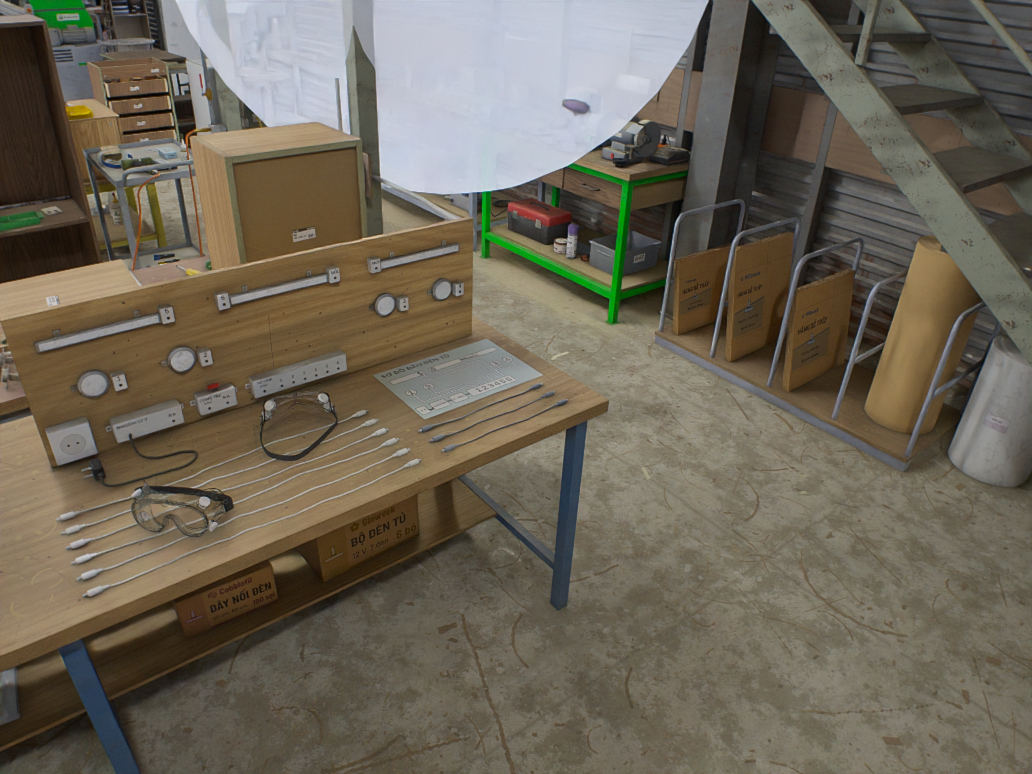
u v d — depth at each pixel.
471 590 2.337
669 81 4.072
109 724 1.380
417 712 1.949
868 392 3.378
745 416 3.288
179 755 1.806
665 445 3.071
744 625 2.246
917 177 2.380
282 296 1.735
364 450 1.660
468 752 1.854
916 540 2.603
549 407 1.837
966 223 2.300
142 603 1.266
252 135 2.080
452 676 2.053
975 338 3.255
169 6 9.364
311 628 2.179
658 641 2.184
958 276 2.712
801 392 3.356
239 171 1.907
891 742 1.903
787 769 1.834
